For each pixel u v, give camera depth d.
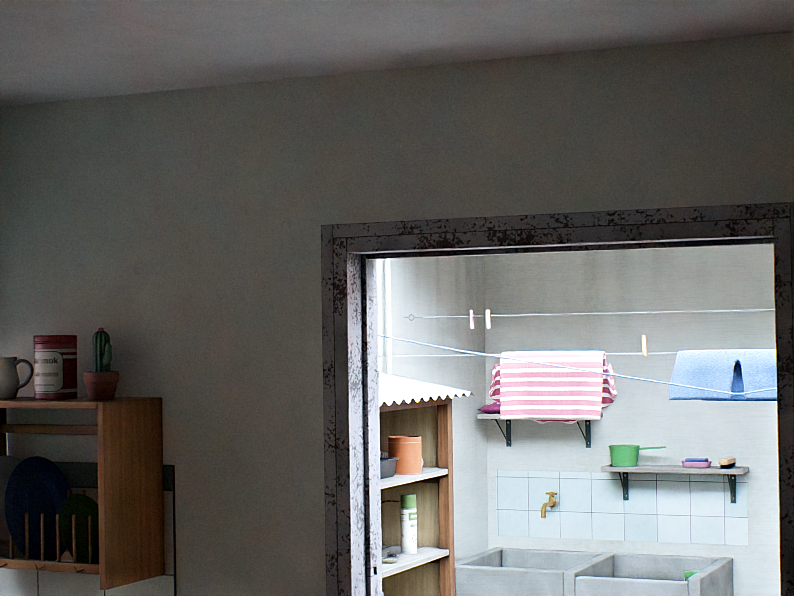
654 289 6.796
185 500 3.627
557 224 3.249
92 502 3.637
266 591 3.531
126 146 3.715
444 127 3.366
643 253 6.819
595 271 6.911
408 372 6.340
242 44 3.108
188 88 3.644
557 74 3.260
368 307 3.524
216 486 3.592
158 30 2.951
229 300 3.586
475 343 7.017
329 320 3.471
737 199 3.095
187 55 3.218
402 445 5.500
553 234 3.253
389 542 5.851
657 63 3.169
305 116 3.511
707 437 6.684
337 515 3.454
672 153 3.152
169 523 3.634
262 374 3.546
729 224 3.096
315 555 3.480
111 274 3.727
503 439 7.080
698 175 3.129
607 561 6.692
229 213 3.591
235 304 3.579
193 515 3.617
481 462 7.047
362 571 3.488
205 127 3.623
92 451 3.741
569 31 3.025
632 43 3.160
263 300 3.548
